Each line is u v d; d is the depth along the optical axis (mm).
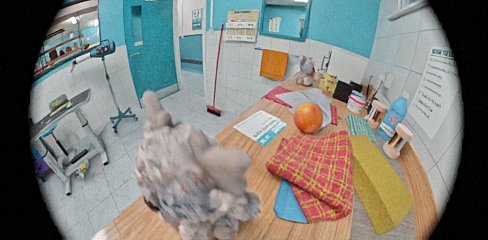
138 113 1847
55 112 392
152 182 63
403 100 239
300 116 303
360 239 106
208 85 2056
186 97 2401
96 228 400
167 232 123
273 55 1228
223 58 1652
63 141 752
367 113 488
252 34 1277
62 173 447
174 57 2189
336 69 684
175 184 65
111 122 1516
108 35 1043
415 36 180
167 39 1874
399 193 117
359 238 108
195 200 70
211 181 74
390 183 140
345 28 779
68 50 1036
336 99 574
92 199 581
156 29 1591
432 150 117
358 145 231
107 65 1252
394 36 357
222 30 1416
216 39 1553
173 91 2499
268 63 1307
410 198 98
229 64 1652
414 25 163
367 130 341
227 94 1928
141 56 1595
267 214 166
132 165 1059
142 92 1871
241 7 1163
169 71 2226
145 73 1792
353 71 626
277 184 210
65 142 791
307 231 140
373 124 380
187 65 3900
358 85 587
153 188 64
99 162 938
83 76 929
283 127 345
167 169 65
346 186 158
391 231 91
